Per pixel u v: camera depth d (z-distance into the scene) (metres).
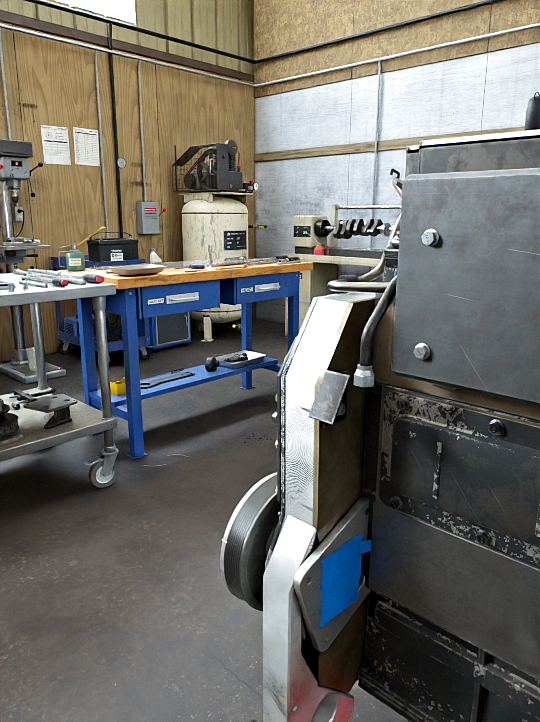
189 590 1.709
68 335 4.427
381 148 4.801
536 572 0.619
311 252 4.991
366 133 4.892
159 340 4.654
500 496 0.618
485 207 0.527
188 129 5.189
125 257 4.119
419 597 0.737
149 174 4.972
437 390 0.667
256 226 5.418
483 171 0.528
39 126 4.215
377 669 0.851
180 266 2.919
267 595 0.722
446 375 0.585
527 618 0.636
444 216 0.556
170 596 1.682
